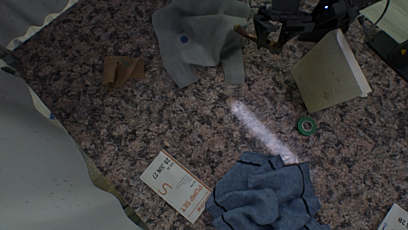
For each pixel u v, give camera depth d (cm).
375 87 62.7
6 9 58.6
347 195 56.4
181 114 60.8
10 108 49.2
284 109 61.2
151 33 66.1
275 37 65.9
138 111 61.0
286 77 63.2
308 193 55.7
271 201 49.3
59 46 65.1
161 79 63.0
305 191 55.3
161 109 61.1
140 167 57.8
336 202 56.0
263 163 57.3
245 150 58.8
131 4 68.2
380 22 150.8
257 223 49.9
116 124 60.2
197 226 54.7
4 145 38.1
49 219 32.5
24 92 59.6
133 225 53.5
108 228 44.7
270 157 57.9
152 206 55.7
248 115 60.8
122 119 60.5
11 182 35.1
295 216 53.4
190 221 53.8
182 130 59.9
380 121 60.6
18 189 35.4
